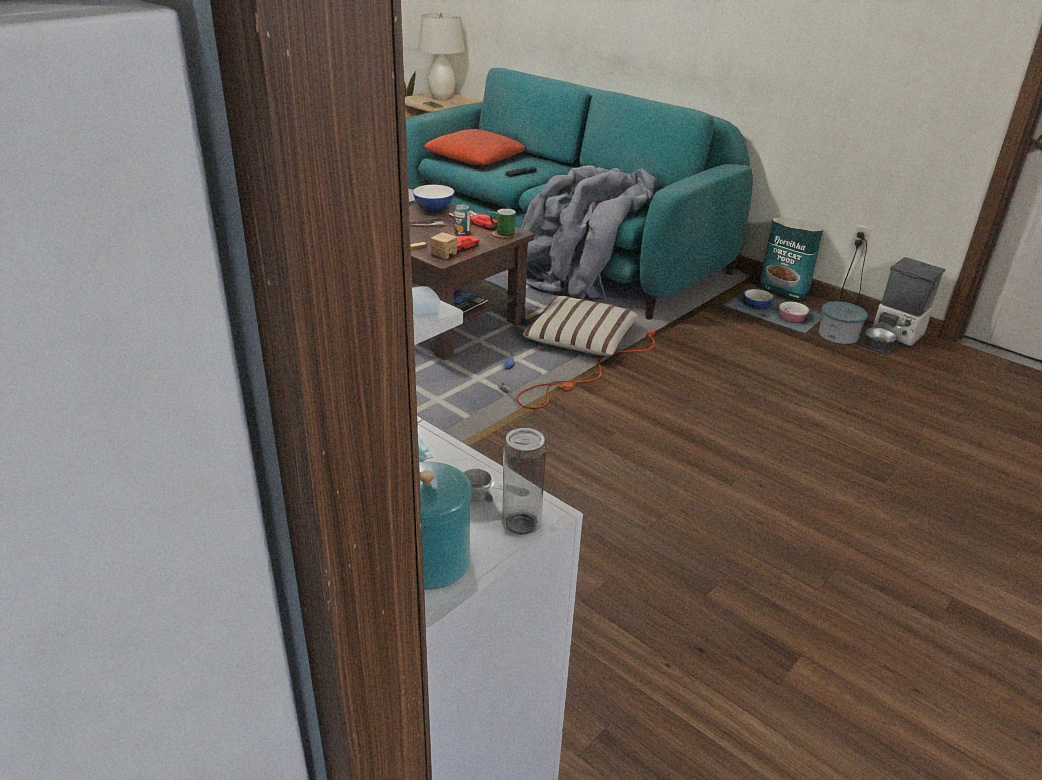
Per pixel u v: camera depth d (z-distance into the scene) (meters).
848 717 2.079
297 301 0.738
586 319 3.633
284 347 0.768
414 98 5.177
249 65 0.637
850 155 3.817
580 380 3.432
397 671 1.088
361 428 0.864
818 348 3.721
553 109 4.432
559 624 1.498
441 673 1.254
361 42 0.688
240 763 1.006
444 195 3.883
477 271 3.504
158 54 0.622
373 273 0.795
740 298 4.135
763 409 3.281
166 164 0.659
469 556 1.279
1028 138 3.344
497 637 1.342
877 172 3.762
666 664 2.207
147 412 0.731
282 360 0.778
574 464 2.945
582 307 3.729
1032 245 3.515
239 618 0.911
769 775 1.939
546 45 4.752
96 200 0.629
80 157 0.609
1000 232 3.576
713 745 2.003
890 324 3.729
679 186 3.721
